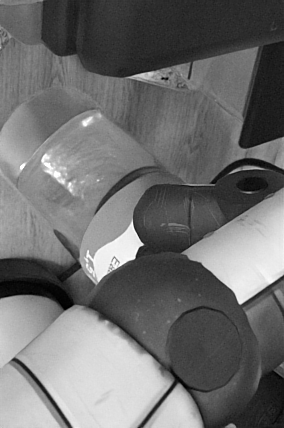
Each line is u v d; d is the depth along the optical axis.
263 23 0.171
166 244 0.207
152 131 0.636
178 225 0.203
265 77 0.288
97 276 0.466
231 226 0.136
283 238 0.130
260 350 0.125
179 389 0.114
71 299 0.667
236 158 0.729
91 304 0.125
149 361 0.114
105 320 0.118
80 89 0.562
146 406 0.110
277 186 0.200
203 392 0.117
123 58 0.154
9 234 0.608
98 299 0.125
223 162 0.720
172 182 0.471
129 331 0.117
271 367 0.130
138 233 0.210
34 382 0.112
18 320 0.583
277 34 0.178
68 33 0.162
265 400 0.212
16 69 0.518
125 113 0.605
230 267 0.126
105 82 0.573
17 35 0.171
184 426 0.112
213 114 0.670
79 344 0.116
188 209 0.203
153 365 0.114
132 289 0.122
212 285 0.122
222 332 0.119
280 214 0.133
